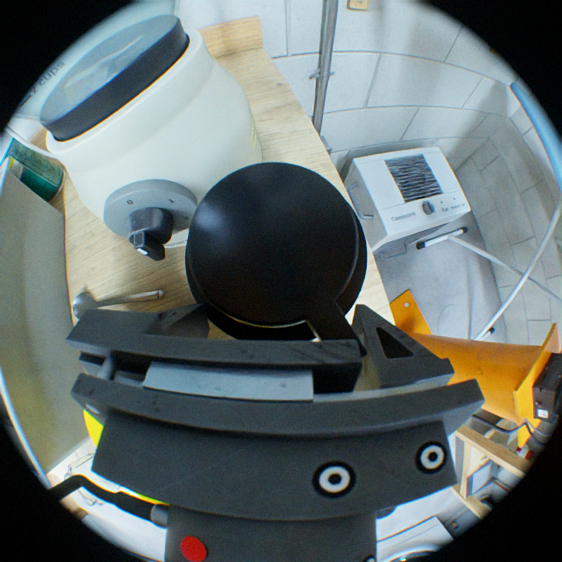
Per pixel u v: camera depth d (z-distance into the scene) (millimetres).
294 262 96
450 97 481
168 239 167
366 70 391
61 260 237
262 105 262
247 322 95
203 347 60
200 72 107
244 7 196
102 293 240
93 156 102
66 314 226
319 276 95
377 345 91
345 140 679
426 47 293
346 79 418
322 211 98
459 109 541
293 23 249
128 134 101
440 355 577
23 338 138
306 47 314
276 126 257
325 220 98
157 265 241
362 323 102
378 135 680
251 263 97
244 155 182
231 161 168
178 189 146
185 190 151
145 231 147
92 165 108
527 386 225
